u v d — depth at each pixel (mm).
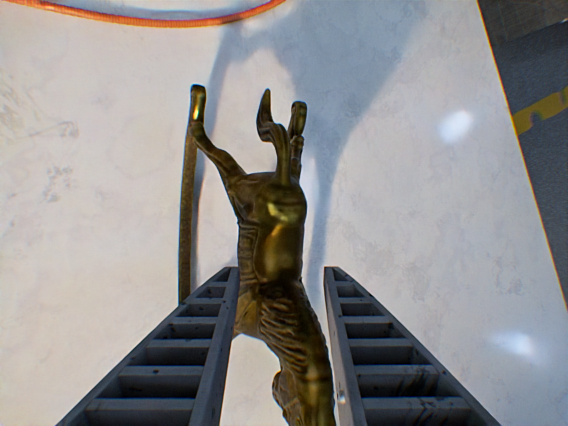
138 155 176
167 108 181
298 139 176
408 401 81
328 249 213
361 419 77
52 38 163
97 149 170
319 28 208
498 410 262
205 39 186
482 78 251
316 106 208
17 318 161
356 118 217
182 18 182
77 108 167
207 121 187
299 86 204
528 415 273
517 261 266
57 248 165
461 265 247
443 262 242
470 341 251
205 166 187
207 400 82
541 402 277
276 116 200
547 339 278
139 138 176
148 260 179
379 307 113
